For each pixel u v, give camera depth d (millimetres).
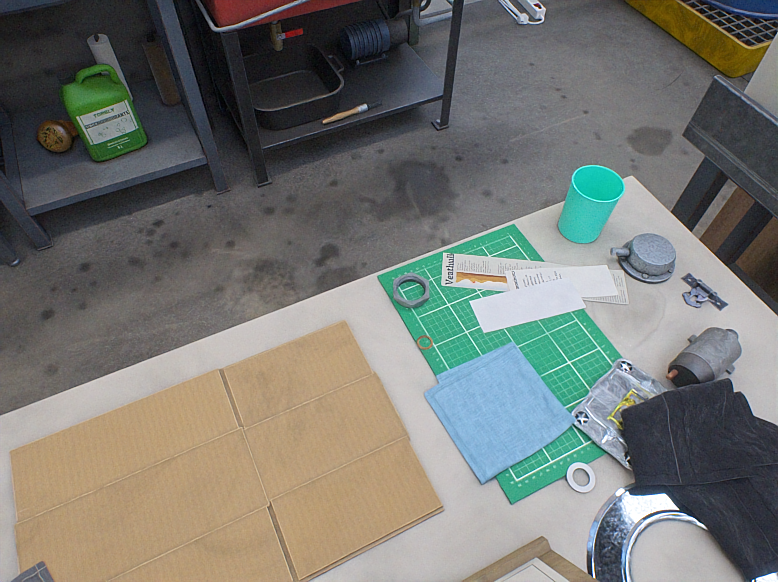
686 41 2563
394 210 1965
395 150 2143
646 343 774
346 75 2144
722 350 712
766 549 610
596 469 674
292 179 2045
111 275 1786
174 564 600
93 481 649
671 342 776
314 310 797
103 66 1671
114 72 1699
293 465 663
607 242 877
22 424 694
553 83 2402
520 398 716
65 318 1692
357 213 1955
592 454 680
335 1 1618
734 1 2443
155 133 1916
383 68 2174
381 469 662
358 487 650
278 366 737
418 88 2105
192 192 2000
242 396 712
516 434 689
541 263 847
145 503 636
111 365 1605
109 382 728
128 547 609
